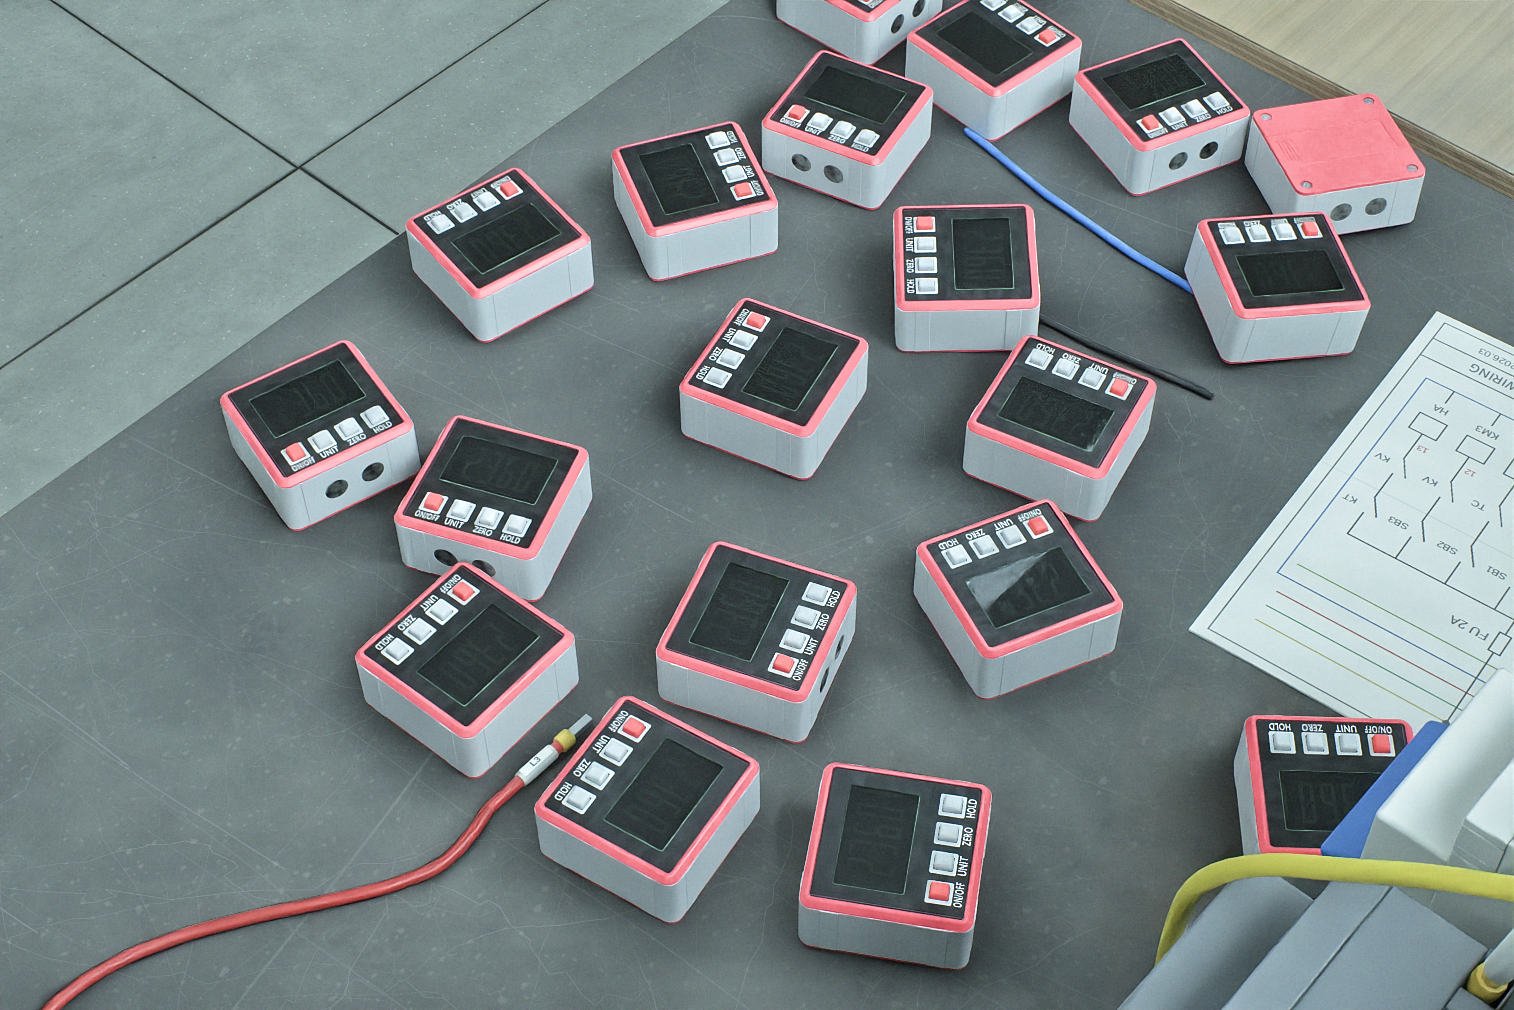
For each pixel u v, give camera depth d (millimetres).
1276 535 913
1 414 2034
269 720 862
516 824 833
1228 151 1043
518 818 834
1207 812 834
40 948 802
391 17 2377
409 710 841
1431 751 510
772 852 825
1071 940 802
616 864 795
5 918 810
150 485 935
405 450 922
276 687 872
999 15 1074
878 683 871
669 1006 787
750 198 997
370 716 863
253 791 842
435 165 2234
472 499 891
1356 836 526
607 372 973
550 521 885
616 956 799
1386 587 897
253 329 2097
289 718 863
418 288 1005
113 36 2360
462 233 984
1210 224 979
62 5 2393
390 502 928
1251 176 1041
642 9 2382
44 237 2175
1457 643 879
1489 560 905
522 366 975
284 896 815
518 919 808
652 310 995
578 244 981
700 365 936
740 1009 786
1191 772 845
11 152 2250
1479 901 492
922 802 803
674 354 979
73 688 872
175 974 796
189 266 2149
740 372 933
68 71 2326
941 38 1064
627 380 970
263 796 841
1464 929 501
